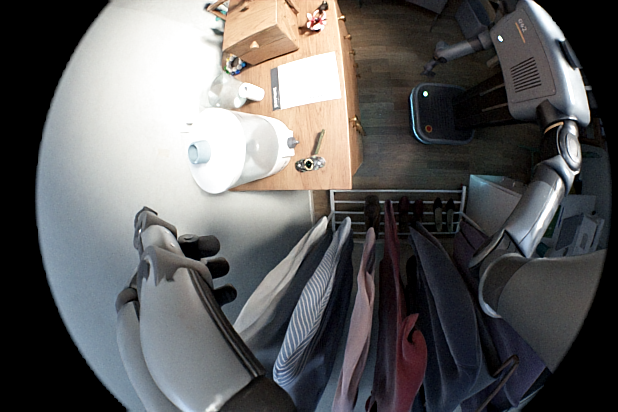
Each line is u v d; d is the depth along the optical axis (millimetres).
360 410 301
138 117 260
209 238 104
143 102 262
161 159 359
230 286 115
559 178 108
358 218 1532
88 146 127
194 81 419
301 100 468
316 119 475
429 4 584
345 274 721
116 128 201
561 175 104
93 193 155
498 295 88
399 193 1383
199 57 403
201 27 351
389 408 126
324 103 457
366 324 235
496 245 180
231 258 648
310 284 334
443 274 300
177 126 398
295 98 470
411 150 1269
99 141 157
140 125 272
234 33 302
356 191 1355
